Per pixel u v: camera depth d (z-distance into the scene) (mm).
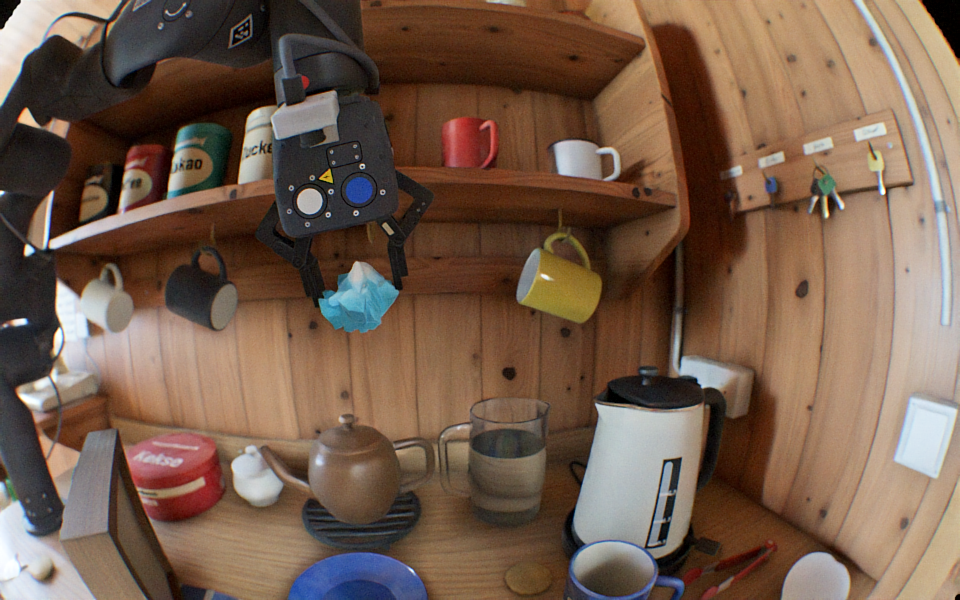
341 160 222
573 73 475
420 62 454
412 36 381
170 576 204
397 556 356
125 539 128
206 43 124
